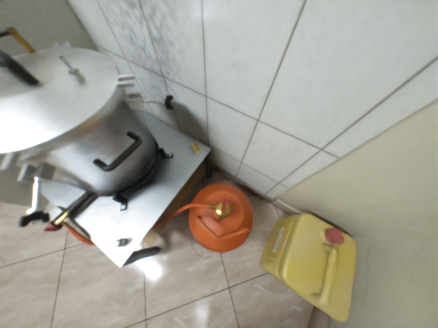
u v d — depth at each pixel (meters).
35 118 0.253
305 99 0.335
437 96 0.226
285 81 0.329
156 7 0.362
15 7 0.444
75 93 0.283
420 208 0.401
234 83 0.405
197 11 0.319
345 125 0.331
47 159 0.289
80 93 0.286
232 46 0.334
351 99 0.288
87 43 0.619
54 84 0.276
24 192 0.682
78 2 0.497
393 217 0.478
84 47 0.618
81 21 0.567
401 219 0.466
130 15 0.422
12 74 0.276
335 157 0.409
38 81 0.271
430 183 0.339
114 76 0.331
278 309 0.695
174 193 0.583
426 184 0.345
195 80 0.476
